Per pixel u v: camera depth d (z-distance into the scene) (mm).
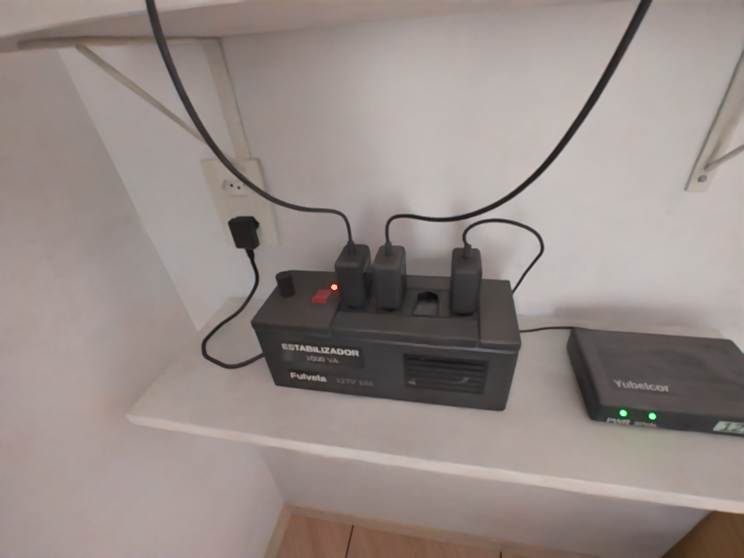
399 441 345
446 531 960
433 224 432
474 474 327
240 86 377
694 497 286
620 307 452
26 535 384
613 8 286
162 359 565
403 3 196
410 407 377
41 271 388
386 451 337
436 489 834
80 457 442
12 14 159
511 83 331
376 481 866
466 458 326
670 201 366
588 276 435
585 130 342
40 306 389
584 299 455
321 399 392
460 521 916
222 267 538
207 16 181
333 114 377
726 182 345
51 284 398
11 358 364
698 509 689
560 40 305
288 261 508
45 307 394
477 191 398
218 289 568
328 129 387
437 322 328
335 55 343
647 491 293
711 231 376
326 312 351
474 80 335
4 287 355
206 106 396
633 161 350
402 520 979
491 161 376
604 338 391
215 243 513
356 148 394
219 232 499
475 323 323
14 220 360
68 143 407
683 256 397
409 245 456
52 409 407
